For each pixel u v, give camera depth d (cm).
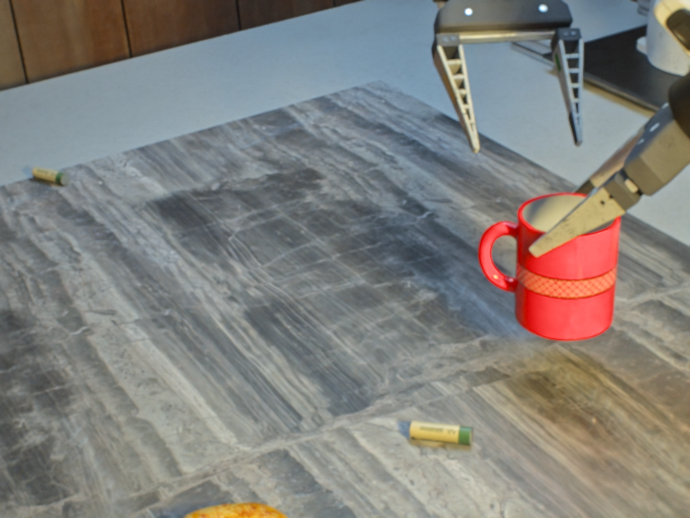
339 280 124.2
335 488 96.5
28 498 98.3
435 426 99.9
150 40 204.3
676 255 123.3
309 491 96.4
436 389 106.8
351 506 94.5
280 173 146.9
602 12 188.4
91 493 98.3
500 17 110.0
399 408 104.9
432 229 131.9
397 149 150.2
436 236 130.5
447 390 106.6
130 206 142.3
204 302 122.5
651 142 89.5
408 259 126.8
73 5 195.8
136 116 166.6
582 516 91.6
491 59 174.8
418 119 157.6
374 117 159.3
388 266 125.8
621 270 121.6
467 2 110.2
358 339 114.6
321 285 123.6
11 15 191.6
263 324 118.1
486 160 145.6
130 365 113.7
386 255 127.8
